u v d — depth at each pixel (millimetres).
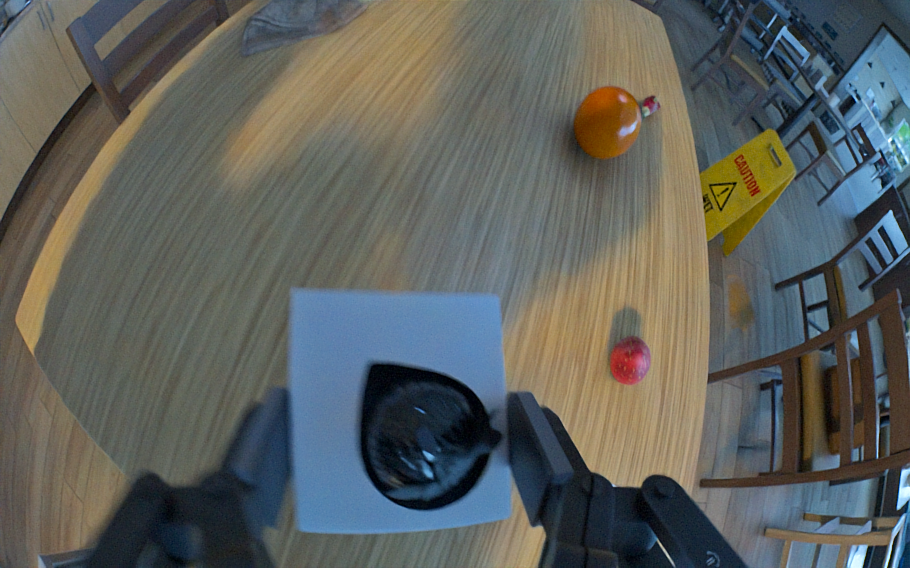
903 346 329
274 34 389
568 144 388
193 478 189
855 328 530
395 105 365
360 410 110
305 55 382
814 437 617
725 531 895
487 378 110
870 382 428
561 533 57
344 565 192
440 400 94
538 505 78
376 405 95
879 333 1718
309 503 84
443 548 210
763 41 4440
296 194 300
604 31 556
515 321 290
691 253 362
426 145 348
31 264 740
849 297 929
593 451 257
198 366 225
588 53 497
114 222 249
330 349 100
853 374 576
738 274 1401
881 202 1872
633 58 532
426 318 110
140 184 271
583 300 310
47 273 202
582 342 294
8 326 587
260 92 345
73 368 183
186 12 1557
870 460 344
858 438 490
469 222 320
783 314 1383
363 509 87
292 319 99
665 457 263
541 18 521
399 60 400
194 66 351
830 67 2753
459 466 94
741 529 900
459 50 429
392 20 440
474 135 365
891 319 388
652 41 600
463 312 114
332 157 323
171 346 224
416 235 305
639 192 382
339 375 98
